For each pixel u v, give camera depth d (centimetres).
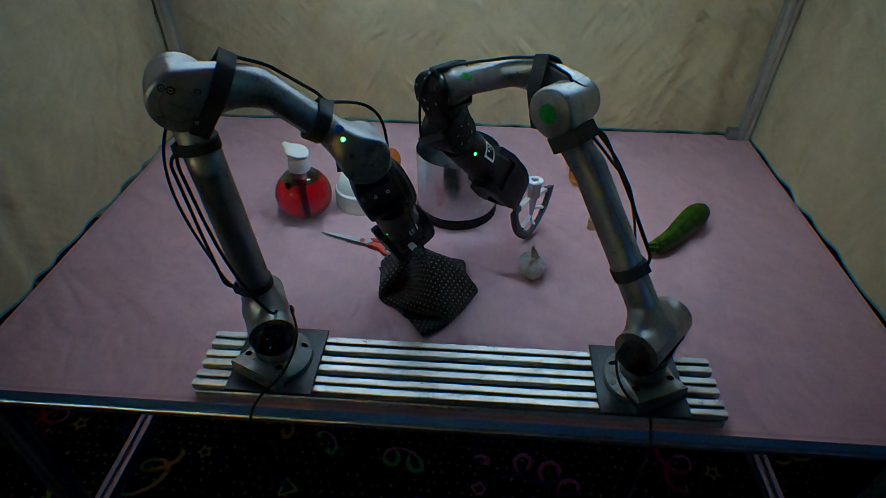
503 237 122.0
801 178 131.7
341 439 164.5
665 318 78.9
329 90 159.2
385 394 86.6
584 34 144.5
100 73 124.9
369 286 109.8
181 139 64.6
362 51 151.7
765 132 149.0
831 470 157.9
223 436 165.0
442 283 103.0
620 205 76.0
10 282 103.4
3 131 101.1
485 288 109.5
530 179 113.2
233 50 153.8
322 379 88.7
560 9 141.4
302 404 88.7
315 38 150.6
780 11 138.1
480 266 114.6
